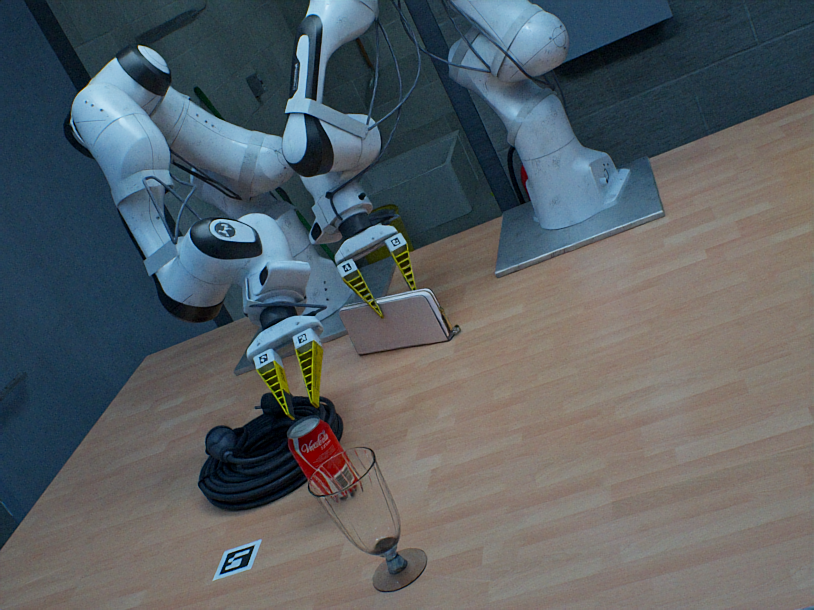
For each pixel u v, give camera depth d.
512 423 1.318
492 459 1.262
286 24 5.531
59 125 2.792
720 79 2.676
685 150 1.929
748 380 1.156
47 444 2.398
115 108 1.513
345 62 5.602
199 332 3.118
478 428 1.347
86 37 3.401
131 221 1.534
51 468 2.387
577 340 1.440
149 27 3.892
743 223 1.528
